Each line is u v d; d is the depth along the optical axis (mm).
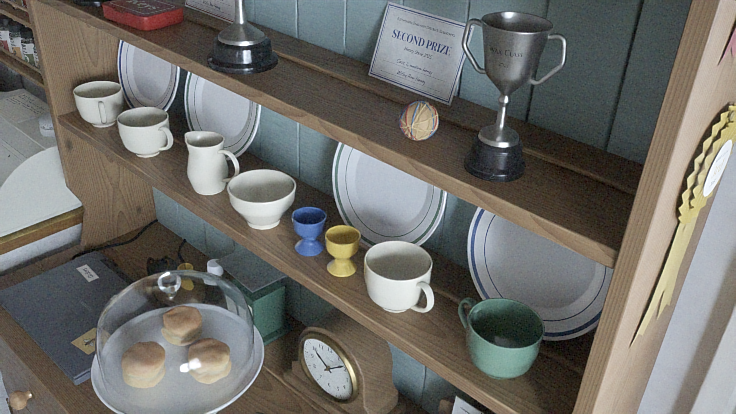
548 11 753
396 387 1214
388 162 751
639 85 713
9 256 1480
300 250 993
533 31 663
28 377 1317
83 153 1432
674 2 660
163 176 1170
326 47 1017
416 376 1162
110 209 1536
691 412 817
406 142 760
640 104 720
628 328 646
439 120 814
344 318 1116
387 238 997
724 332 751
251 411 1162
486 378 801
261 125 1204
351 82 896
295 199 1125
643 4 681
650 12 679
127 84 1389
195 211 1102
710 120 570
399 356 1174
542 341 777
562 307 839
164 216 1606
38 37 1271
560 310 840
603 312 623
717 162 597
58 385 1192
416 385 1171
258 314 1266
